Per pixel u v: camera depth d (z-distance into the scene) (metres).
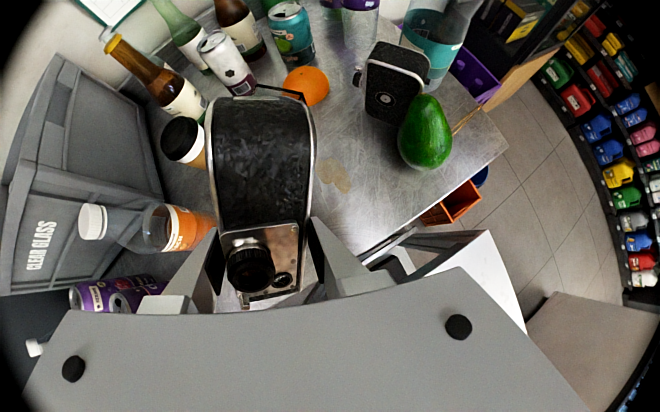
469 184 0.786
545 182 1.014
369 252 0.984
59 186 0.135
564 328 0.610
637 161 0.464
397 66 0.183
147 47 0.275
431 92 0.297
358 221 0.290
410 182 0.287
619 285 0.767
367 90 0.241
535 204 1.014
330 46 0.328
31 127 0.086
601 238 0.874
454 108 0.290
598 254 0.868
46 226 0.144
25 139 0.078
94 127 0.204
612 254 0.829
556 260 0.947
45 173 0.105
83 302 0.157
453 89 0.294
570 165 0.986
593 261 0.874
